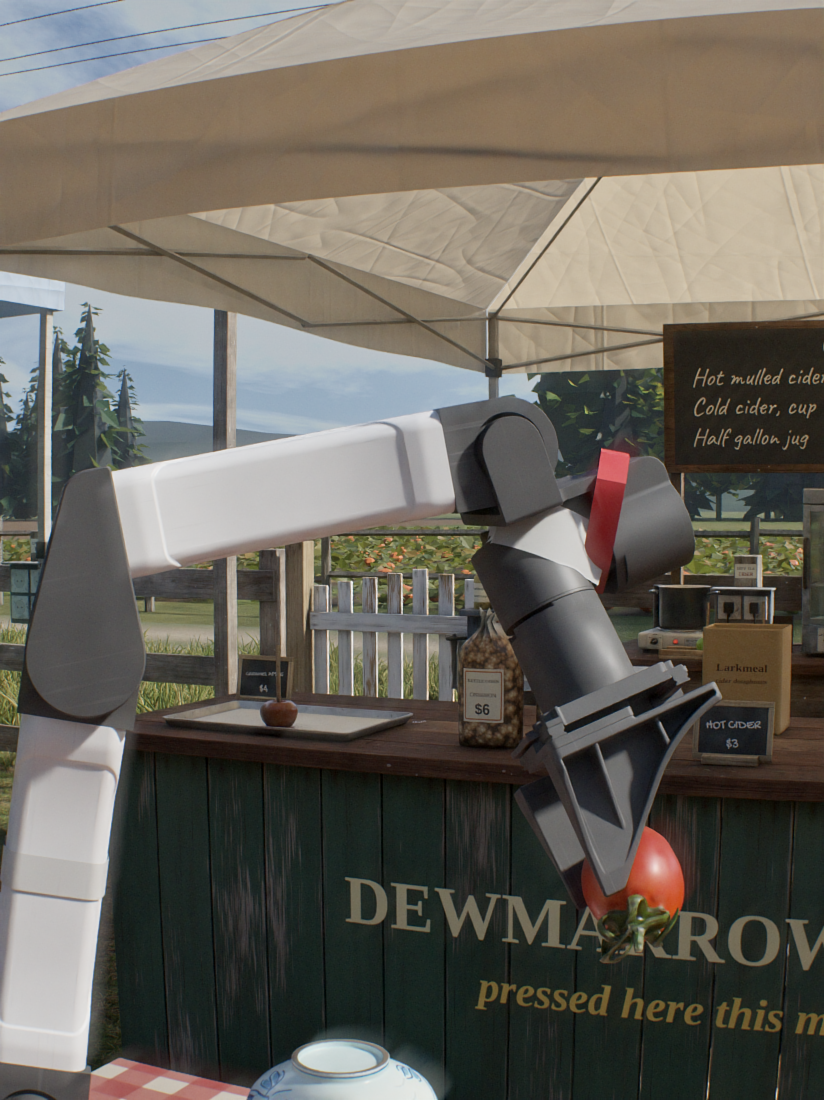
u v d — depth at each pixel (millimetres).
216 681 6351
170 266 3389
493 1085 2458
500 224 4484
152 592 6798
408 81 2185
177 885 2721
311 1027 2609
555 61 2081
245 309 3694
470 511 830
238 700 3169
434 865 2491
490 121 2142
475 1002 2467
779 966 2239
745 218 4462
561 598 774
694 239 4652
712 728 2356
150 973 2760
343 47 2489
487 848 2448
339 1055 877
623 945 733
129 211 2403
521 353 5292
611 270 4940
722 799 2288
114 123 2414
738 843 2265
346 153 2248
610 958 720
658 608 4896
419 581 6256
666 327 4944
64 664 693
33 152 2500
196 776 2691
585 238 4818
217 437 6307
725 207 4444
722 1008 2279
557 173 2105
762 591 4886
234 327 6319
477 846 2456
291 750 2547
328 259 4166
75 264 3030
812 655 4377
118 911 2786
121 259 3216
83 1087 712
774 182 4251
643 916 720
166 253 3291
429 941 2500
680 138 2013
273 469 741
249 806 2644
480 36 2272
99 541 696
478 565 800
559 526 786
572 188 4540
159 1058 2763
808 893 2217
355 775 2549
